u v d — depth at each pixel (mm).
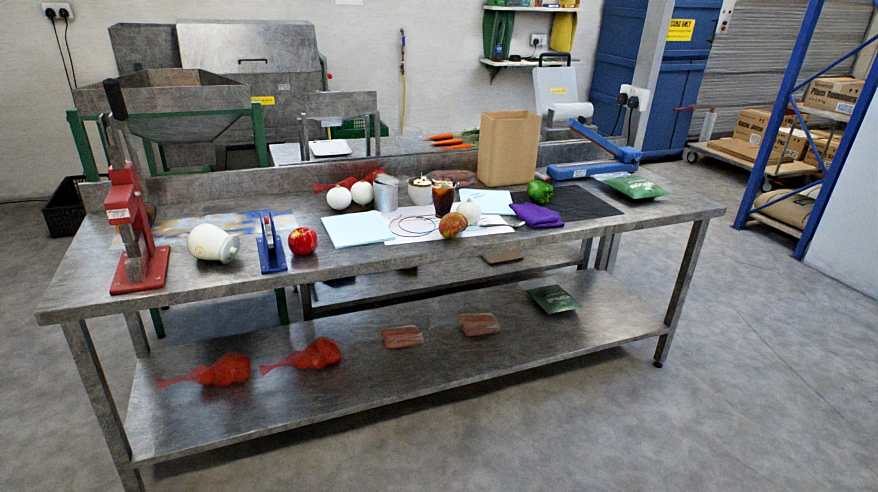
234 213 1689
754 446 1912
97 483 1673
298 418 1654
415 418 1971
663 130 4785
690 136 5672
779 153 4599
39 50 3320
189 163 2098
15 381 2066
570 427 1961
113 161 1245
